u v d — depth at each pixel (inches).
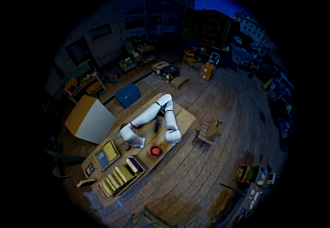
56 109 56.87
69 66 71.83
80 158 33.83
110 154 25.90
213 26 70.32
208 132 43.72
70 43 46.89
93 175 20.71
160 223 22.82
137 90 72.00
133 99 75.47
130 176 19.22
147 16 120.51
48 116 34.48
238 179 39.16
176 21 183.40
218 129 39.18
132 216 25.28
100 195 16.56
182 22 195.83
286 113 40.68
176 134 17.51
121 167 19.56
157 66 89.74
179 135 17.59
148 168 25.89
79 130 31.52
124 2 58.83
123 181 16.65
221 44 82.91
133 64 98.57
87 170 20.83
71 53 101.53
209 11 51.37
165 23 194.64
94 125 44.03
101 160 24.57
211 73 98.33
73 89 48.24
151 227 20.33
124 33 119.72
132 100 75.16
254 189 16.23
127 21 162.41
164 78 91.79
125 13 131.06
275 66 95.30
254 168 31.62
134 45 148.41
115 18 76.85
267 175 20.16
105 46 111.30
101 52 113.87
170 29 201.29
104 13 52.97
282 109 53.16
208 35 87.52
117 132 32.51
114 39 114.64
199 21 71.38
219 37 76.35
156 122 35.89
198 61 138.92
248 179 29.98
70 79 48.21
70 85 45.23
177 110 39.46
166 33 230.62
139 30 143.58
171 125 19.41
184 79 91.47
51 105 55.59
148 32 165.24
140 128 34.14
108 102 78.74
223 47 86.99
